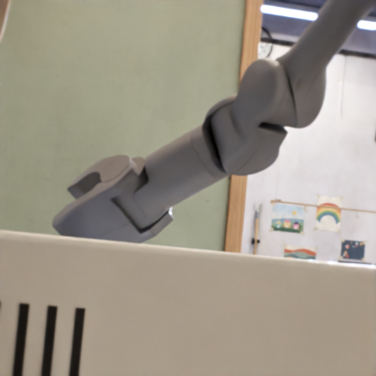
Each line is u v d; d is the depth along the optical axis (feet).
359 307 1.464
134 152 6.305
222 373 1.408
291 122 3.294
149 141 6.332
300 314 1.441
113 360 1.371
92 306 1.368
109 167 3.634
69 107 6.217
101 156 6.252
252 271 1.426
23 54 6.162
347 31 3.083
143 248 1.391
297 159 26.007
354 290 1.463
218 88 6.460
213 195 6.419
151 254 1.391
